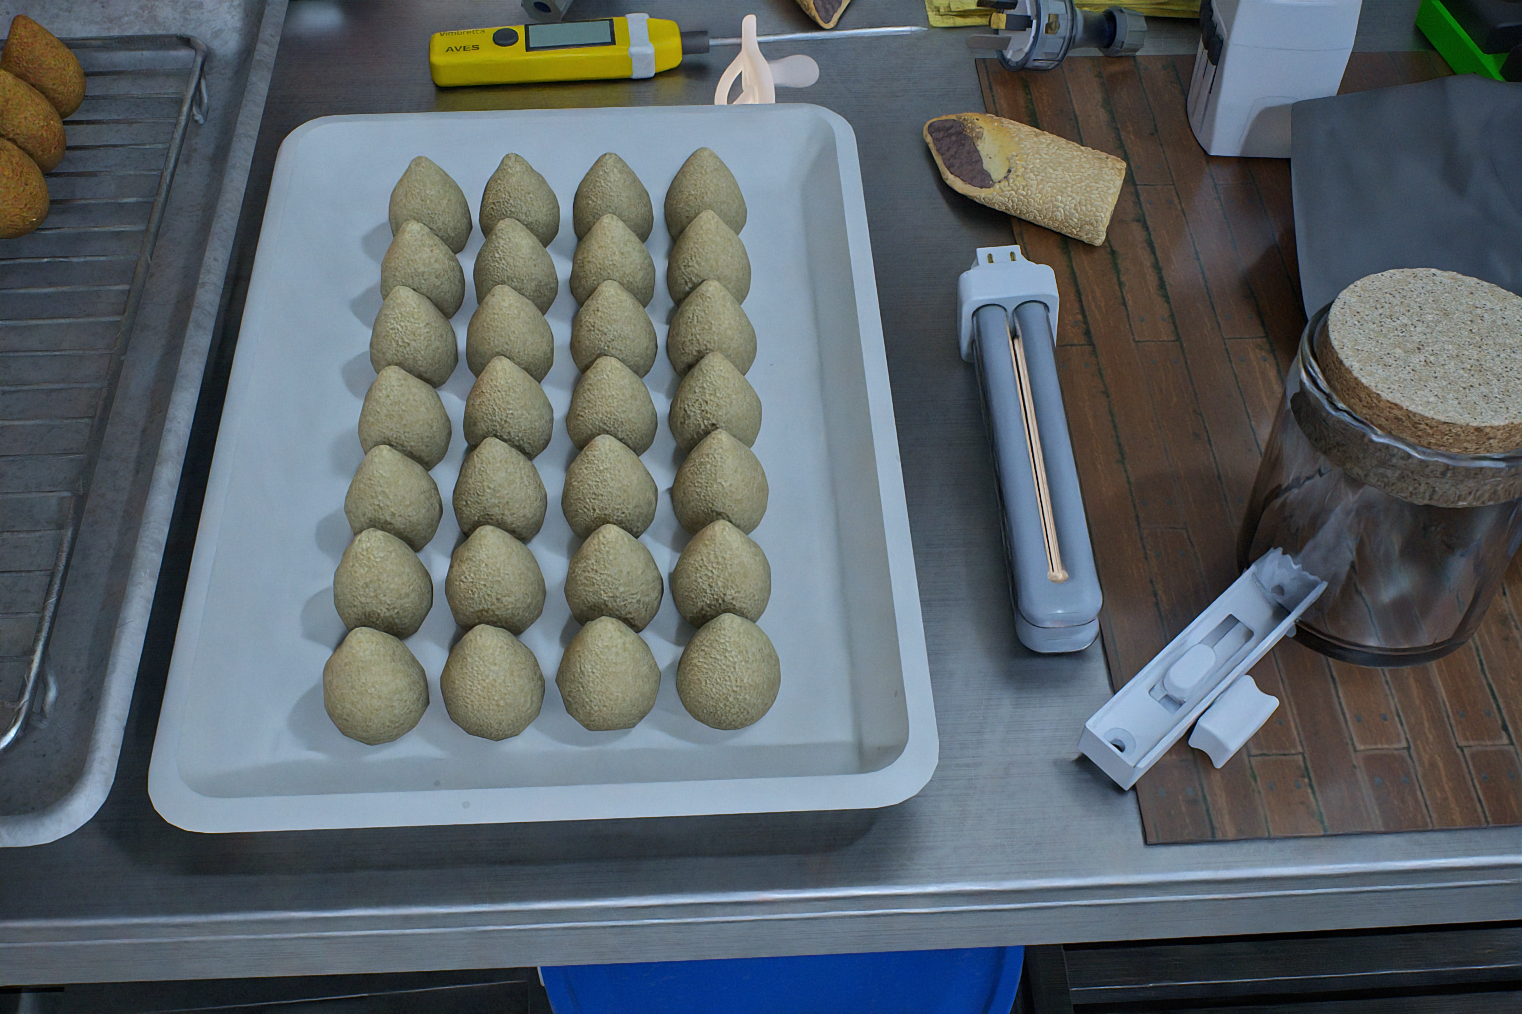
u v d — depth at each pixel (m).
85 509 0.555
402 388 0.540
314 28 0.734
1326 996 1.089
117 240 0.640
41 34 0.628
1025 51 0.692
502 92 0.706
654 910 0.473
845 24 0.739
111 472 0.566
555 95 0.705
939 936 0.496
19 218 0.596
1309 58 0.640
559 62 0.700
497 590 0.502
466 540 0.504
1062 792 0.494
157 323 0.612
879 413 0.550
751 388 0.557
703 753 0.498
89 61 0.710
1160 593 0.538
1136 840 0.484
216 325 0.615
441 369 0.579
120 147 0.643
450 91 0.706
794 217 0.651
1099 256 0.640
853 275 0.592
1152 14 0.741
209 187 0.659
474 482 0.523
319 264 0.624
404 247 0.586
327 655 0.519
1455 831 0.487
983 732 0.507
